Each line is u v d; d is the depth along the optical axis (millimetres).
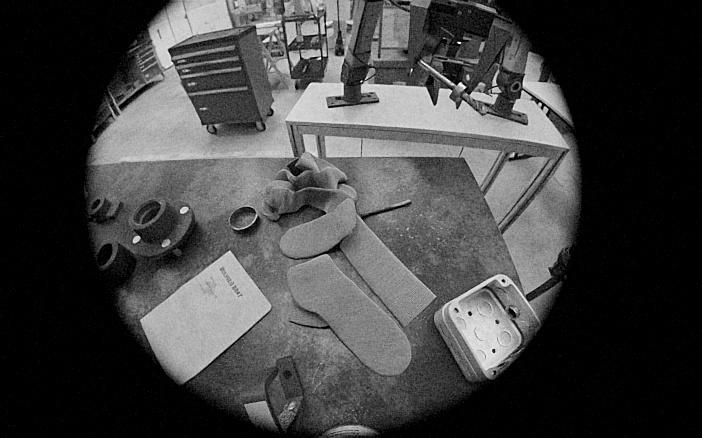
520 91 593
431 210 458
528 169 1754
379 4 487
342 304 323
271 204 438
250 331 322
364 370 280
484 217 436
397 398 252
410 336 305
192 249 427
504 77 597
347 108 753
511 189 1616
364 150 2047
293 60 4108
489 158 1876
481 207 454
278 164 591
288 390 258
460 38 298
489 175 1047
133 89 3611
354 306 329
